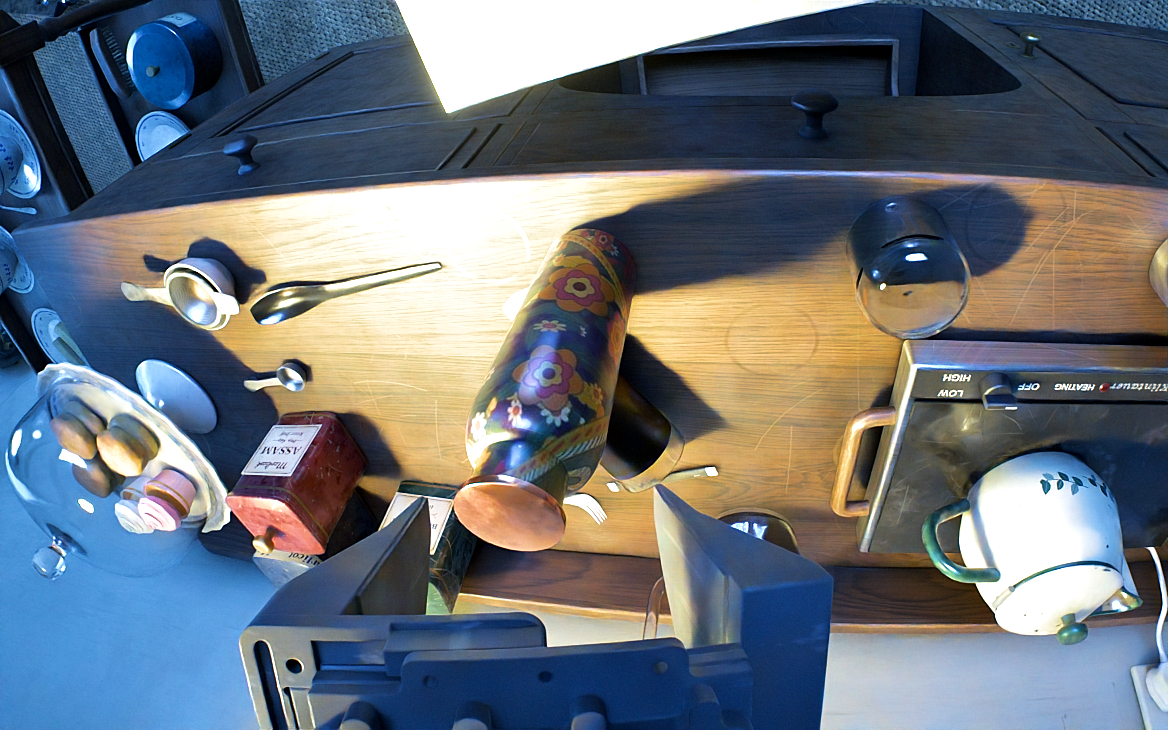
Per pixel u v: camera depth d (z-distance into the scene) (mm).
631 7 341
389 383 611
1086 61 675
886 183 400
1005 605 415
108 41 1081
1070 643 387
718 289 479
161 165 722
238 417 702
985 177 383
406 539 166
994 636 613
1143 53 718
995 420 450
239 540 794
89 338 671
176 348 645
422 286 527
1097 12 943
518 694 104
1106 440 441
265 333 600
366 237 505
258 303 552
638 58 1046
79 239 567
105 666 687
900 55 991
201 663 693
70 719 623
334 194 484
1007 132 477
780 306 478
